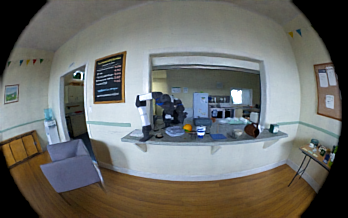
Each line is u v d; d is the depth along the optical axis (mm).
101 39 1234
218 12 925
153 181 1386
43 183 481
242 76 4590
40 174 605
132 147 1422
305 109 774
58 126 1720
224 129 1259
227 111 4418
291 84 915
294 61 796
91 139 1520
